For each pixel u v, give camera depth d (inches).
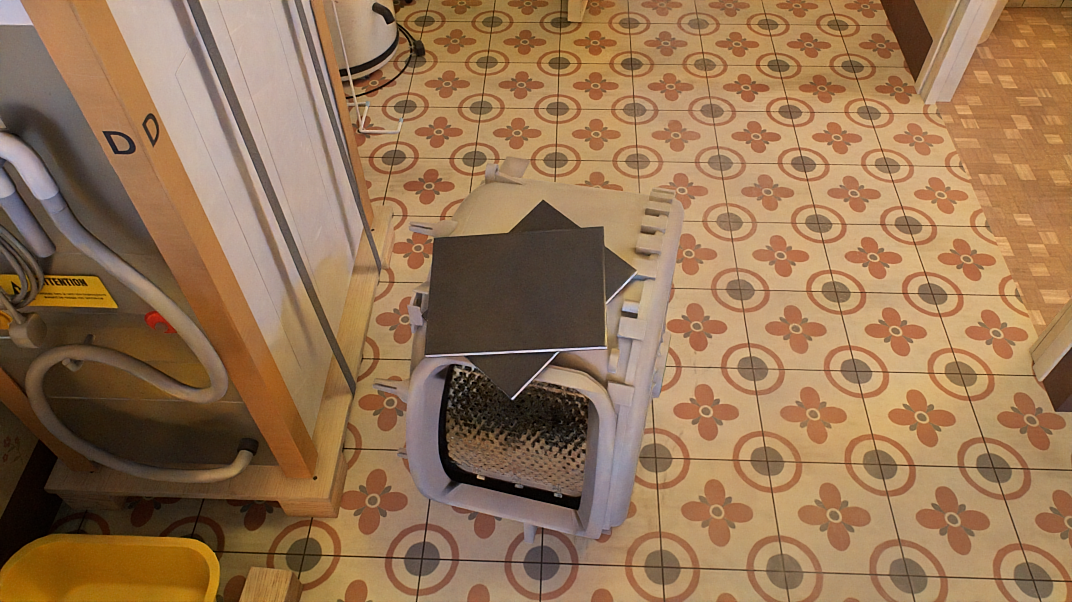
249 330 41.51
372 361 62.94
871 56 87.36
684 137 79.32
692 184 75.06
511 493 50.51
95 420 48.28
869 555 52.59
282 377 47.24
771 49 88.46
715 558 52.62
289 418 47.92
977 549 52.73
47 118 30.32
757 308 65.67
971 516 54.17
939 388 60.58
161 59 32.40
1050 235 70.28
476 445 44.49
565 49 89.06
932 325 64.31
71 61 27.97
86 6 26.91
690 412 59.59
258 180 42.80
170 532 54.32
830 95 83.17
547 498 51.19
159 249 35.53
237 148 39.98
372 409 60.18
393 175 76.48
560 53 88.60
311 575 52.32
